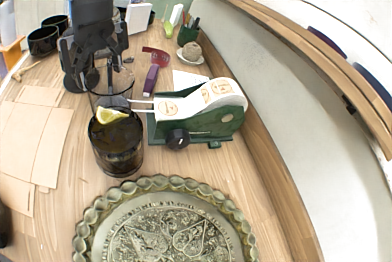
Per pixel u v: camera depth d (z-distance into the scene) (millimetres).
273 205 278
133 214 181
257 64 384
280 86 318
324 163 212
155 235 171
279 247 205
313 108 245
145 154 262
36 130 173
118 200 177
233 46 480
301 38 153
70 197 149
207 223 212
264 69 362
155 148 279
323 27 198
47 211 110
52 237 86
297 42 159
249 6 235
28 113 178
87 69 277
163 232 179
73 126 227
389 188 87
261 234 222
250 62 408
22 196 90
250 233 207
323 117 225
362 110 92
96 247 118
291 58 290
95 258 104
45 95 225
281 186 269
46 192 127
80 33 167
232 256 177
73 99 262
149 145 278
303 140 259
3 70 722
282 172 273
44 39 242
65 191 150
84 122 244
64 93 258
